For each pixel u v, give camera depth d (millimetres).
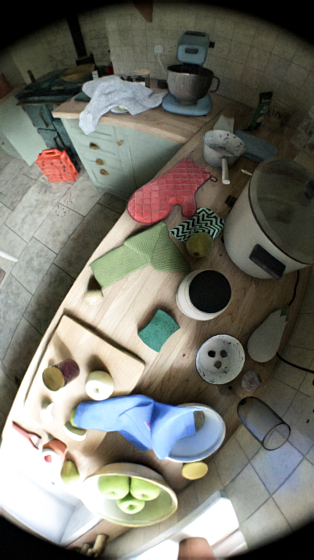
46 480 464
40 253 1395
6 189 1570
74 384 352
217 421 307
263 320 403
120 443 341
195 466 276
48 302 1312
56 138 1301
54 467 310
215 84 572
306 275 426
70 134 809
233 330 399
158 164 792
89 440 322
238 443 304
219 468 283
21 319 1280
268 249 274
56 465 313
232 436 340
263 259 277
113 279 417
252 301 412
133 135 658
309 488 101
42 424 325
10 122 1026
